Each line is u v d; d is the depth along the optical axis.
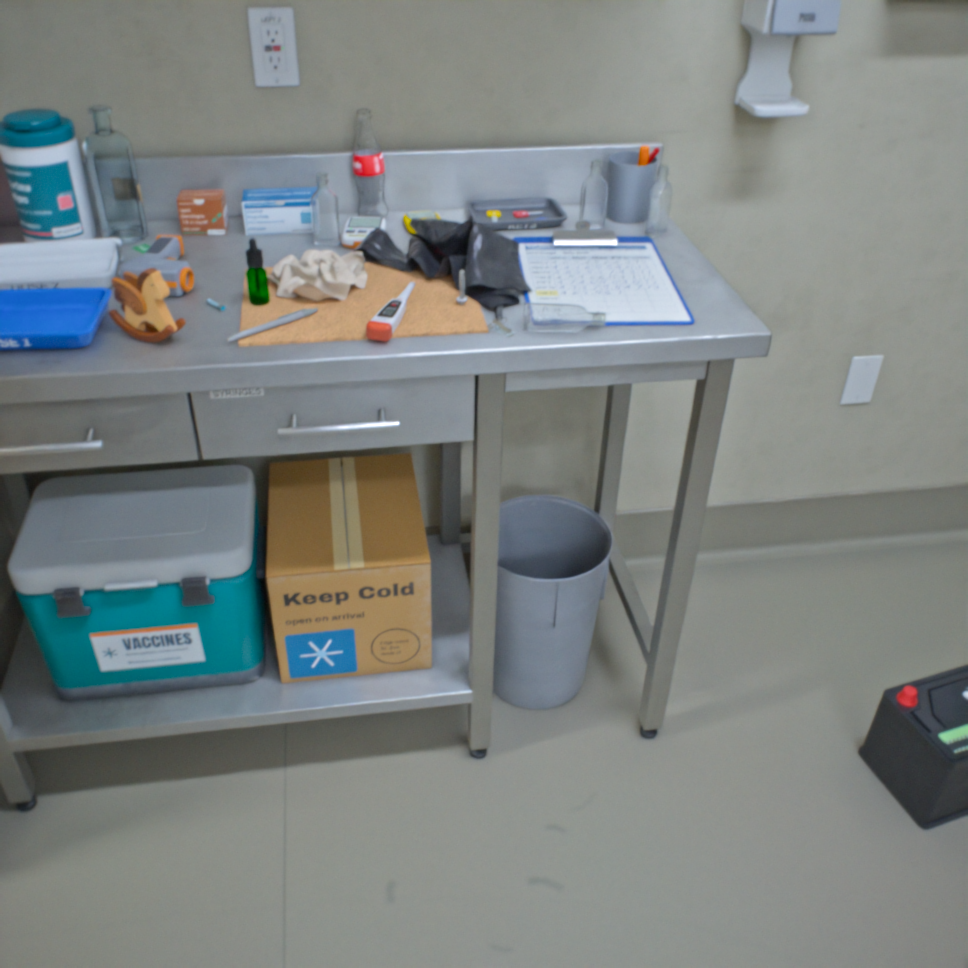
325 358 1.225
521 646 1.787
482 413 1.348
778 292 1.903
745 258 1.848
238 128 1.568
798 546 2.310
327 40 1.512
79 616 1.533
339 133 1.597
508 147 1.633
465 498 2.081
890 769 1.735
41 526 1.558
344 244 1.513
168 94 1.522
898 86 1.697
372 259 1.466
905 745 1.684
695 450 1.445
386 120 1.597
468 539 2.022
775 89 1.653
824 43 1.634
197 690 1.672
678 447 2.089
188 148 1.574
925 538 2.351
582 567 1.904
